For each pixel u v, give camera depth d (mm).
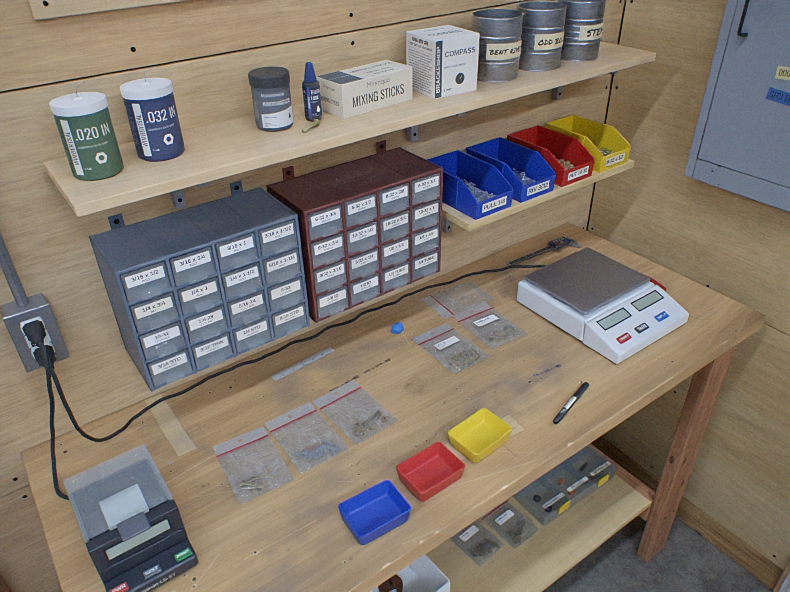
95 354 1198
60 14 916
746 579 1903
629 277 1494
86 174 920
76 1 921
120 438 1214
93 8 937
